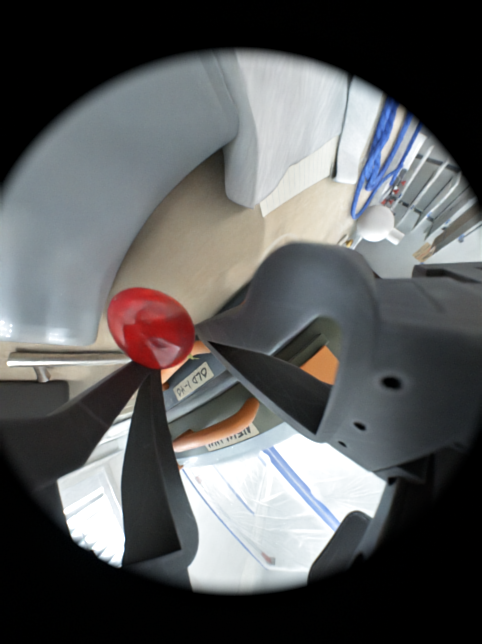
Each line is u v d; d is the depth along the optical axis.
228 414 0.118
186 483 0.500
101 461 0.264
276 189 0.062
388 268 1.162
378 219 0.134
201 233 0.068
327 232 0.160
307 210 0.096
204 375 0.143
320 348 0.091
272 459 0.366
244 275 0.131
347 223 0.177
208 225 0.066
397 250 0.859
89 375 0.078
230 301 0.150
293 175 0.056
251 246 0.102
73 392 0.070
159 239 0.055
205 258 0.086
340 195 0.095
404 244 0.717
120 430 0.344
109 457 0.312
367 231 0.172
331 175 0.061
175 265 0.075
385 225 0.130
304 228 0.120
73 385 0.067
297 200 0.080
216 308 0.148
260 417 0.105
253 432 0.102
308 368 0.090
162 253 0.062
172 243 0.062
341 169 0.052
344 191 0.091
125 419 0.297
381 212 0.122
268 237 0.104
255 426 0.104
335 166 0.053
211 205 0.056
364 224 0.168
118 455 0.369
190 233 0.064
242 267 0.119
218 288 0.123
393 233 0.130
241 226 0.079
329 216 0.124
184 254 0.073
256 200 0.061
